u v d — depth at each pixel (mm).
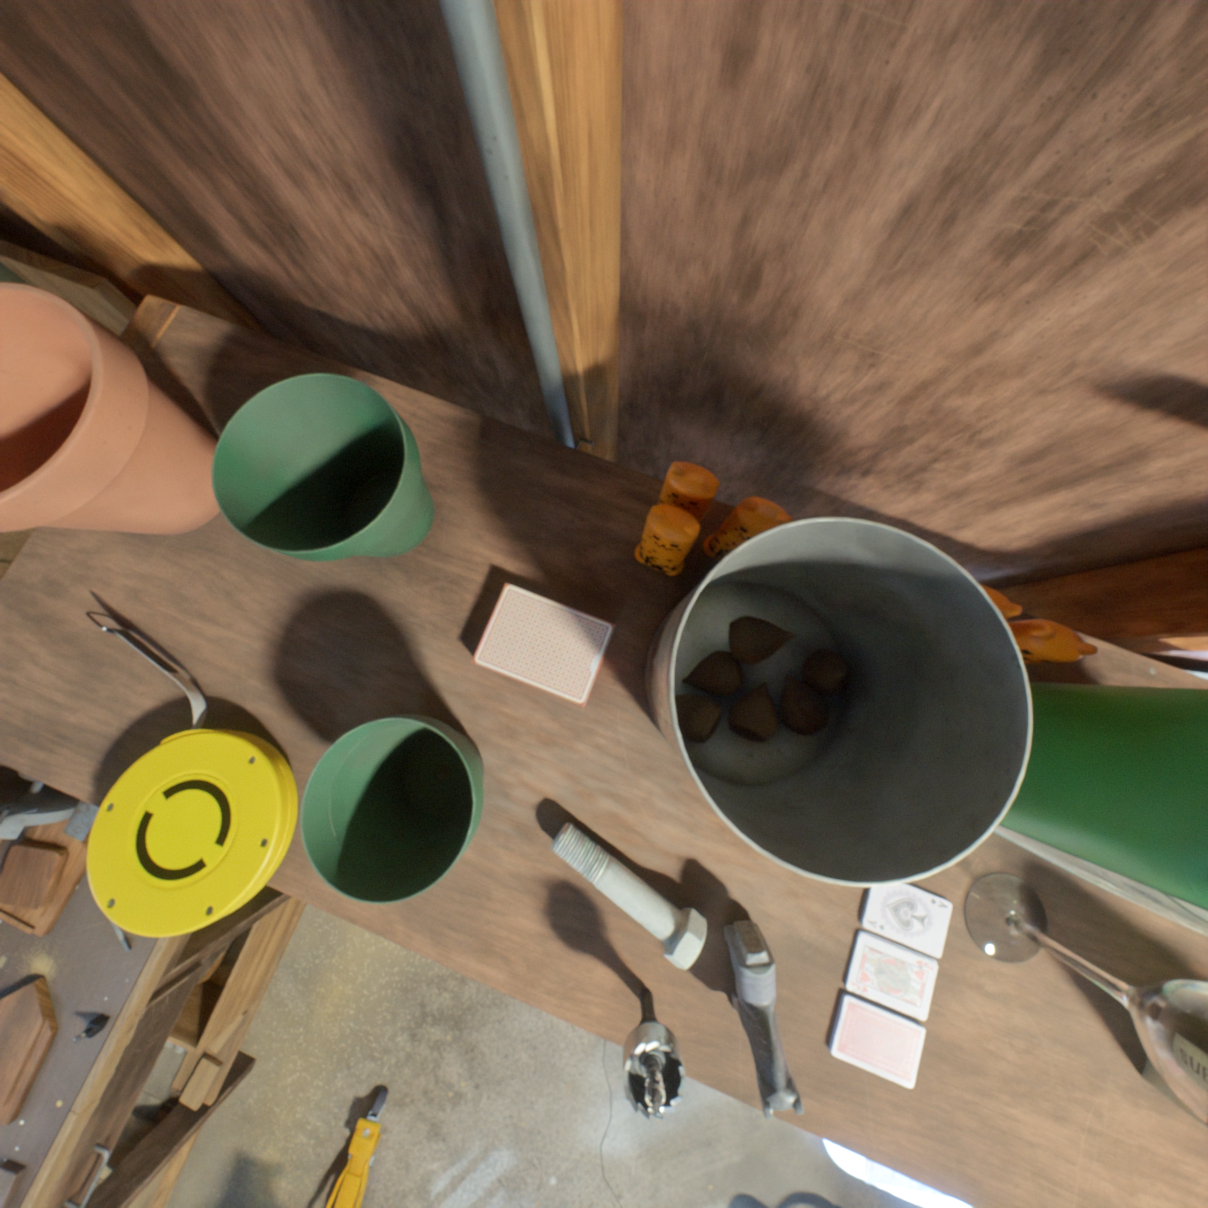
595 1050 1573
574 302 304
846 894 333
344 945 1632
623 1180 1504
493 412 723
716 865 336
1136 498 396
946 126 221
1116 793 217
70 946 890
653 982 322
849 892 333
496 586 375
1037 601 571
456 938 327
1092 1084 311
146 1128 1326
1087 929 328
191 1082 1370
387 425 327
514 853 338
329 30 285
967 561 606
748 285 343
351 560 379
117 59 364
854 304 325
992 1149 304
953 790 219
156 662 347
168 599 373
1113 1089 310
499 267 421
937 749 243
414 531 349
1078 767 239
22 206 466
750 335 386
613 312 397
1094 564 508
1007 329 302
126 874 303
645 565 379
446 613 371
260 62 321
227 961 1404
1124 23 176
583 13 194
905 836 215
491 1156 1516
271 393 296
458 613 371
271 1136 1525
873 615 296
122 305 524
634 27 230
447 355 608
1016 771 195
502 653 347
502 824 341
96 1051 857
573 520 386
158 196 516
